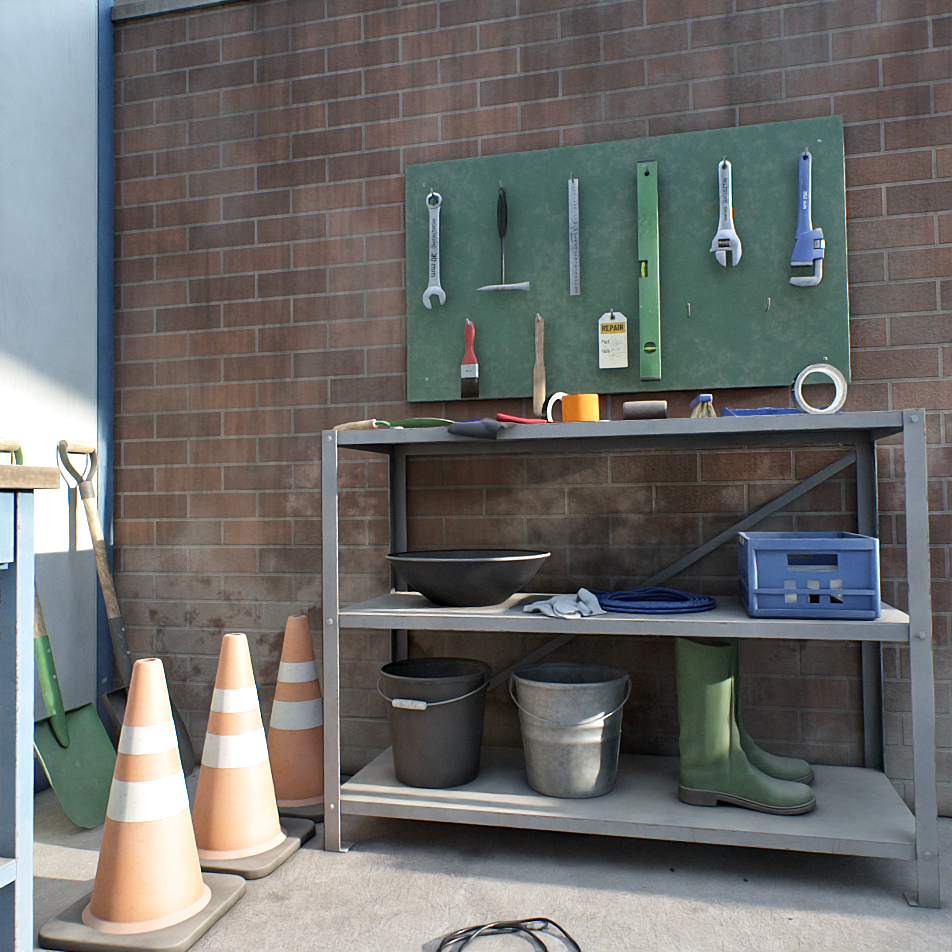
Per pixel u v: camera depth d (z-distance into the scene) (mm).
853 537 1969
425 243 2463
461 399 2423
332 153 2577
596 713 1936
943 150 2161
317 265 2578
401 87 2529
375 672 2494
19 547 1483
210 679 2626
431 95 2505
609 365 2287
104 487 2692
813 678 2200
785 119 2258
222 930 1602
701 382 2261
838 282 2184
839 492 2198
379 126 2542
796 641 2213
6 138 2338
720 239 2215
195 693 2637
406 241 2477
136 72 2756
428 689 2006
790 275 2214
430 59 2509
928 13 2179
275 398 2600
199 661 2637
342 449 2541
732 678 1904
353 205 2555
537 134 2422
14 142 2366
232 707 1944
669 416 2309
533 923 1589
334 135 2577
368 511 2514
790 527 2225
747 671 2240
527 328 2381
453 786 2035
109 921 1567
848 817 1809
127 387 2729
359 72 2563
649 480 2317
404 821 2140
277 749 2237
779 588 1789
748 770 1875
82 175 2631
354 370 2539
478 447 2410
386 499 2502
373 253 2535
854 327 2201
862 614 1743
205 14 2699
